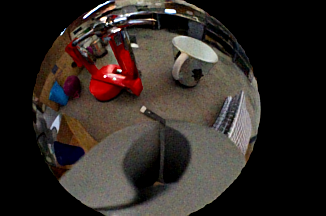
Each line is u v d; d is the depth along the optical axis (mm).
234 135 72
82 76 264
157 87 196
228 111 114
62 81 207
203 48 120
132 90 155
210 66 97
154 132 57
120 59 134
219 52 1274
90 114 196
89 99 214
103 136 173
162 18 1465
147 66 224
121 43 81
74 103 221
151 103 185
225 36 658
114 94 191
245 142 55
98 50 240
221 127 107
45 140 90
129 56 102
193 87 186
